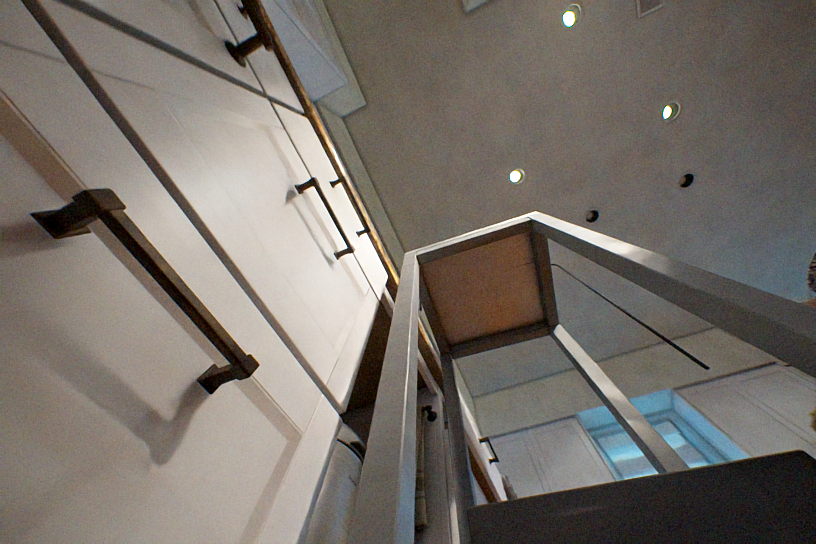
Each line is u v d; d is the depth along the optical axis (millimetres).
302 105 575
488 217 2513
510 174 2355
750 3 1887
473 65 2042
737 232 2556
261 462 204
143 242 144
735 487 165
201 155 260
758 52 1999
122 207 140
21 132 142
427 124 2205
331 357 331
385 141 2258
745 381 2448
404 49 2005
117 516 127
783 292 2813
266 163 366
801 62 2022
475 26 1948
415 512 552
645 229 2550
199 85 284
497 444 2839
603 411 2764
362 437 825
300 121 527
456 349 793
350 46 2000
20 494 106
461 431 549
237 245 252
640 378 2826
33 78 152
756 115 2164
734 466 174
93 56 189
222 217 247
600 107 2148
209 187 245
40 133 146
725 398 2395
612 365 3085
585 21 1933
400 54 2018
